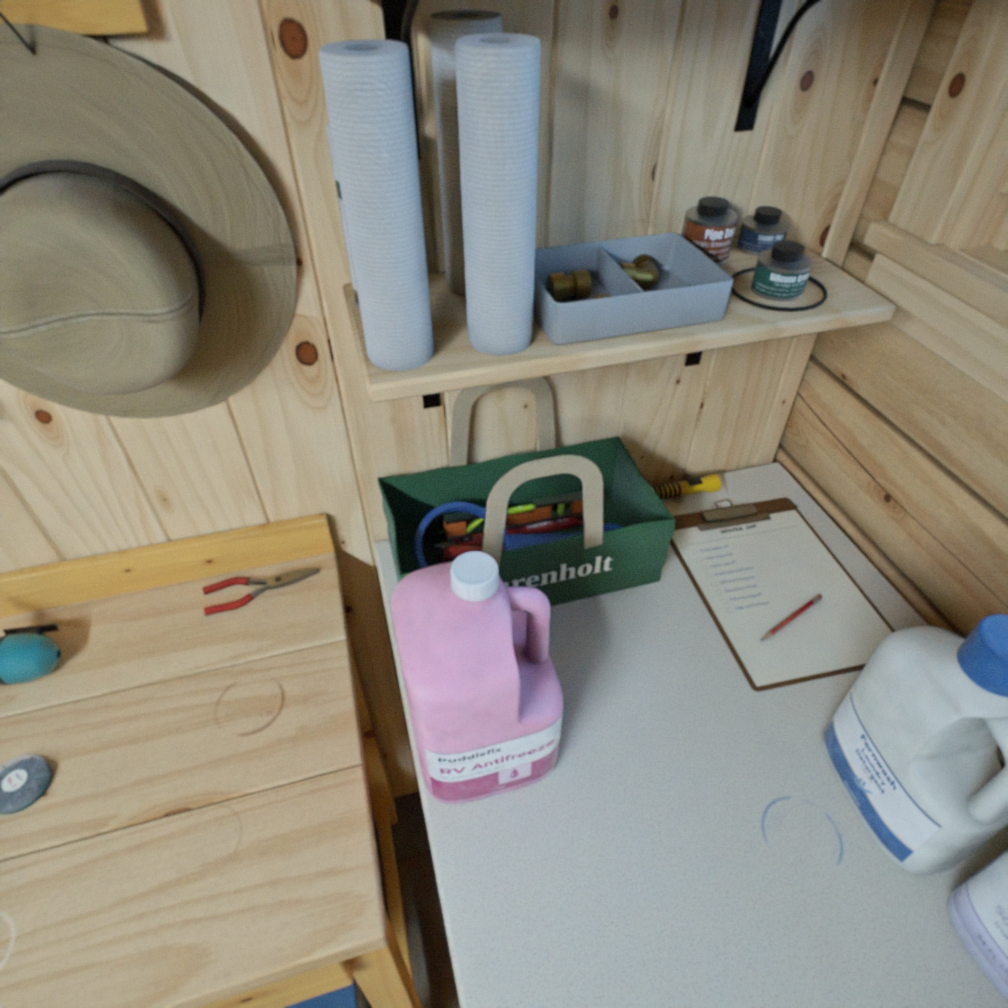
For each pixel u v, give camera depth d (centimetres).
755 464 118.4
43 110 57.3
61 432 79.7
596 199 78.6
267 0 58.8
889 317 72.9
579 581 92.3
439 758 66.1
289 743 79.4
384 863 139.6
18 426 77.8
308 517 97.3
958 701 58.2
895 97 80.5
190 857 70.3
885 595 95.5
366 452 93.6
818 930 65.4
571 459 76.1
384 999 90.7
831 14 72.4
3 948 64.5
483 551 82.3
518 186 54.6
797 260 71.3
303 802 74.3
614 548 89.5
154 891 68.0
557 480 103.9
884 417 96.7
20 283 56.3
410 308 59.1
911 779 63.7
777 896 67.5
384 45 48.8
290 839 71.5
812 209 87.5
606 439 101.1
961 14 72.9
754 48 72.0
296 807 74.0
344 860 70.0
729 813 73.4
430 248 77.1
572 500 101.9
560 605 94.3
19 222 54.4
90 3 54.5
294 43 61.3
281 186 68.7
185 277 62.3
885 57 77.1
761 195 84.2
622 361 66.9
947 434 84.6
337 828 72.3
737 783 75.8
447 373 62.7
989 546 82.3
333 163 62.3
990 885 60.1
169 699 83.7
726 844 71.1
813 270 78.7
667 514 89.9
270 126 65.0
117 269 57.7
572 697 83.7
